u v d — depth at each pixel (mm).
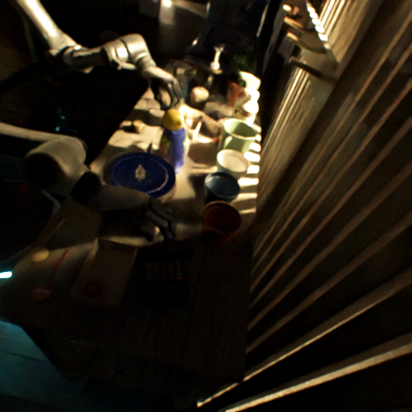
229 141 933
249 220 856
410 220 327
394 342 296
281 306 594
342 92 449
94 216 740
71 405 1106
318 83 553
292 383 480
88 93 2628
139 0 4369
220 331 613
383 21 374
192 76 1447
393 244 324
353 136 491
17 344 1200
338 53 672
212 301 656
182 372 1032
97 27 3541
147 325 588
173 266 676
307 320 469
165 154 892
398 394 264
